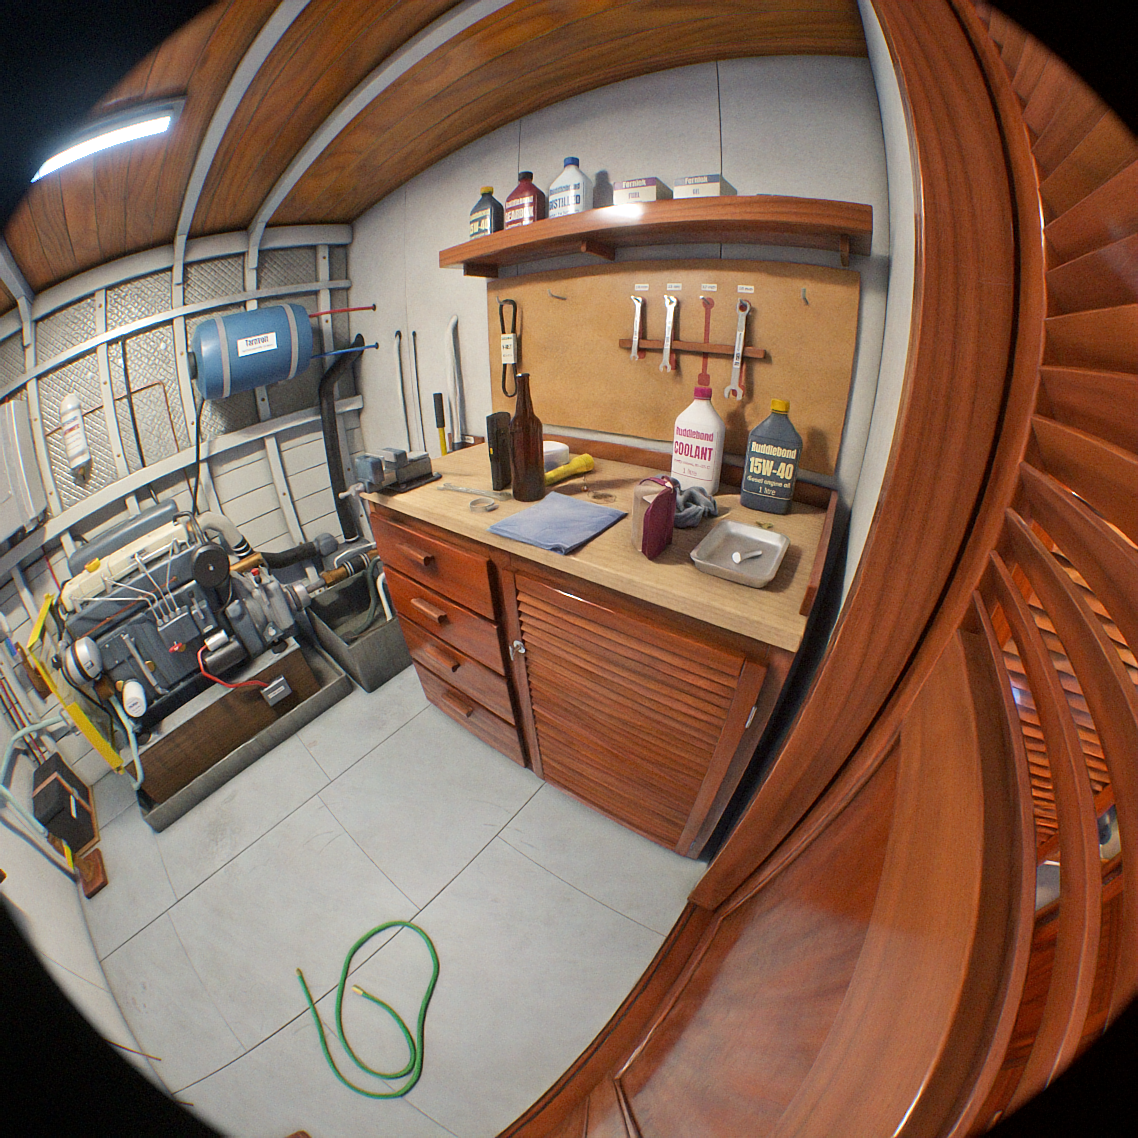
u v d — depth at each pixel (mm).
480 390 1326
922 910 122
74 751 629
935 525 281
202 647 991
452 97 571
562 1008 607
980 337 196
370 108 509
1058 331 119
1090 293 77
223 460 1299
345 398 1686
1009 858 98
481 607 890
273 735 1180
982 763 150
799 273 675
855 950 166
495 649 938
